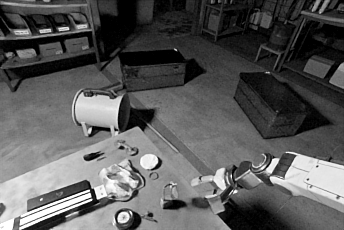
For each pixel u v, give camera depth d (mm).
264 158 371
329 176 251
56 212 609
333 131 2399
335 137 2322
